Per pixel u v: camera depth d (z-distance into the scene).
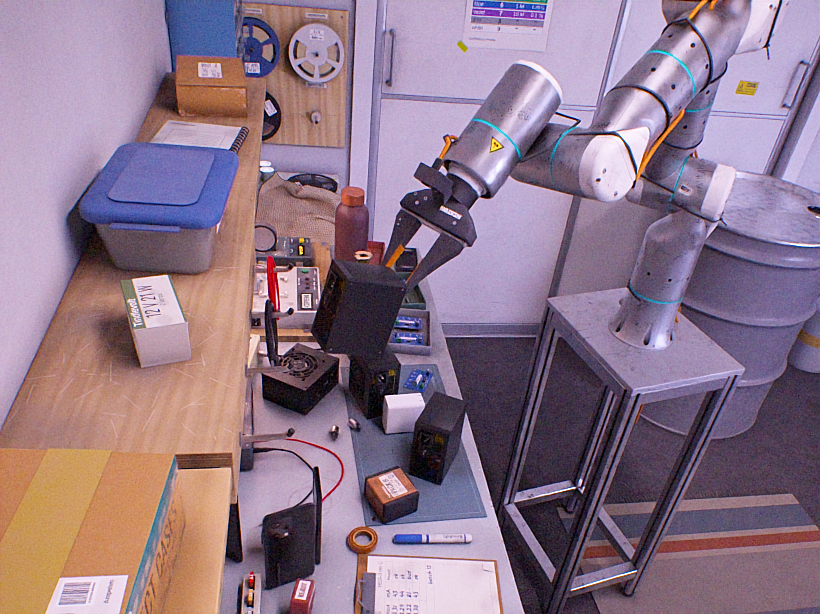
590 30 2.485
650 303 1.614
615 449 1.658
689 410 2.764
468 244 1.069
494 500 2.452
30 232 0.775
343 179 2.672
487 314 3.187
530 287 3.128
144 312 0.778
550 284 3.133
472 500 1.246
